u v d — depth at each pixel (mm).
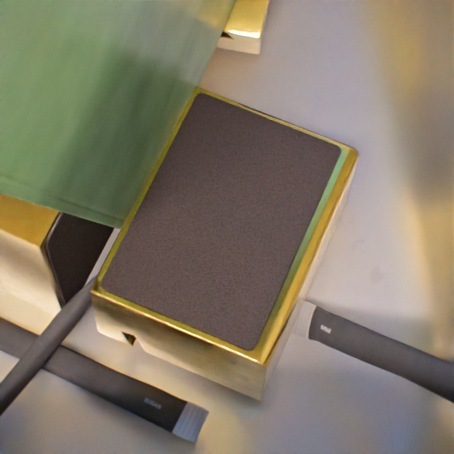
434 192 418
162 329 372
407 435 398
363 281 418
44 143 252
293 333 411
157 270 373
